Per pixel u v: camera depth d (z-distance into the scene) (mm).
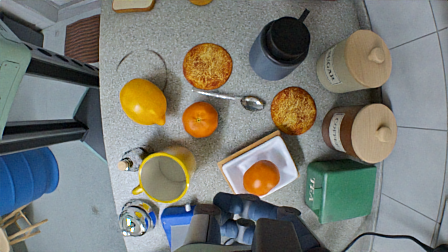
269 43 250
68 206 1350
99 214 1341
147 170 318
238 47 368
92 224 1349
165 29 370
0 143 484
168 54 373
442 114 194
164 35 371
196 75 364
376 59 231
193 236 101
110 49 376
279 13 362
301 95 360
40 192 1138
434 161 210
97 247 1360
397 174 295
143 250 396
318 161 368
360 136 257
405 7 226
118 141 384
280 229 61
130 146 384
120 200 391
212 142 378
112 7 358
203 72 363
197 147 380
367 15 326
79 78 741
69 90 1300
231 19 366
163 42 372
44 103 1314
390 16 266
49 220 1368
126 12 369
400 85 278
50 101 1311
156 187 323
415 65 236
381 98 334
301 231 98
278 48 238
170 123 379
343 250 382
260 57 282
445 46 172
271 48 253
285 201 380
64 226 1363
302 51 237
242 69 370
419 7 199
